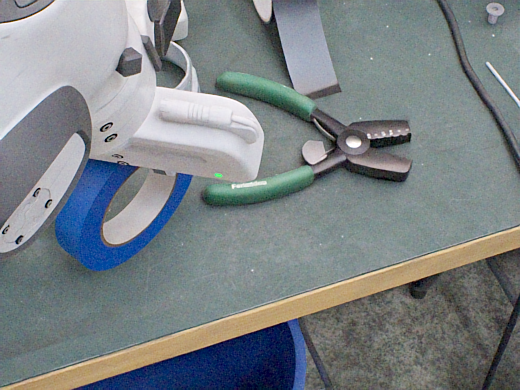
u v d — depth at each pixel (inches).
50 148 22.03
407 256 36.14
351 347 74.38
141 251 35.85
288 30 40.10
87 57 22.50
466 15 42.50
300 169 36.93
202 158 29.37
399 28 41.97
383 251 36.21
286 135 38.81
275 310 35.31
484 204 37.45
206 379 66.82
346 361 73.77
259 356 61.25
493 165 38.41
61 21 21.06
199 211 36.83
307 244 36.25
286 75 40.40
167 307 34.71
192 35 41.34
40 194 22.70
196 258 35.78
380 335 74.99
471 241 36.72
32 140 21.80
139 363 34.75
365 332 75.08
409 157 38.47
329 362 73.68
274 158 38.21
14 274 35.17
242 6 42.30
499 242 37.31
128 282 35.17
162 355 34.89
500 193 37.74
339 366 73.54
